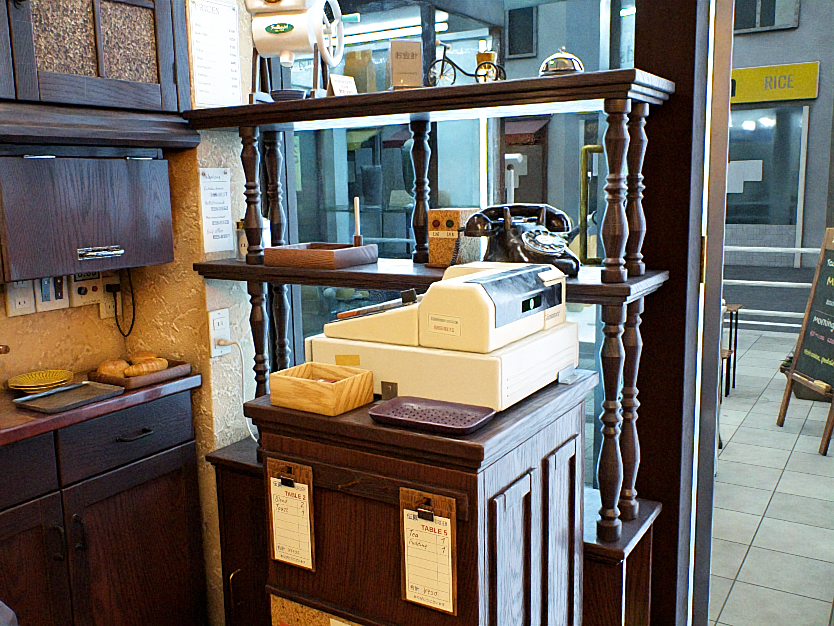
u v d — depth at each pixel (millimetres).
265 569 1994
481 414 1146
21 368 1950
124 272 2159
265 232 1947
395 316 1235
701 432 1737
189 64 1917
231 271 1876
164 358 2085
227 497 2035
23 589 1687
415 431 1095
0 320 1897
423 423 1086
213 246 2017
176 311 2070
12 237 1590
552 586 1313
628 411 1552
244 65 2067
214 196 2008
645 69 1567
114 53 1743
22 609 1688
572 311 3481
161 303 2097
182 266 2033
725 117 1631
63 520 1757
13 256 1595
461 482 1081
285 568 1288
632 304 1508
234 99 2042
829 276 4105
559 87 1387
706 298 1689
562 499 1349
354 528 1196
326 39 2478
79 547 1776
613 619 1526
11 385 1880
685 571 1750
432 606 1114
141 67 1805
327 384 1169
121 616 1909
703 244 1661
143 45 1806
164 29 1843
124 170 1805
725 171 1648
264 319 1898
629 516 1576
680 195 1566
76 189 1705
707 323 1698
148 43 1817
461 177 5294
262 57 1856
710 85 1627
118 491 1869
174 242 2036
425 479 1112
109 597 1876
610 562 1485
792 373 4293
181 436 2025
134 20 1781
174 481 2022
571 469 1376
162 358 2012
